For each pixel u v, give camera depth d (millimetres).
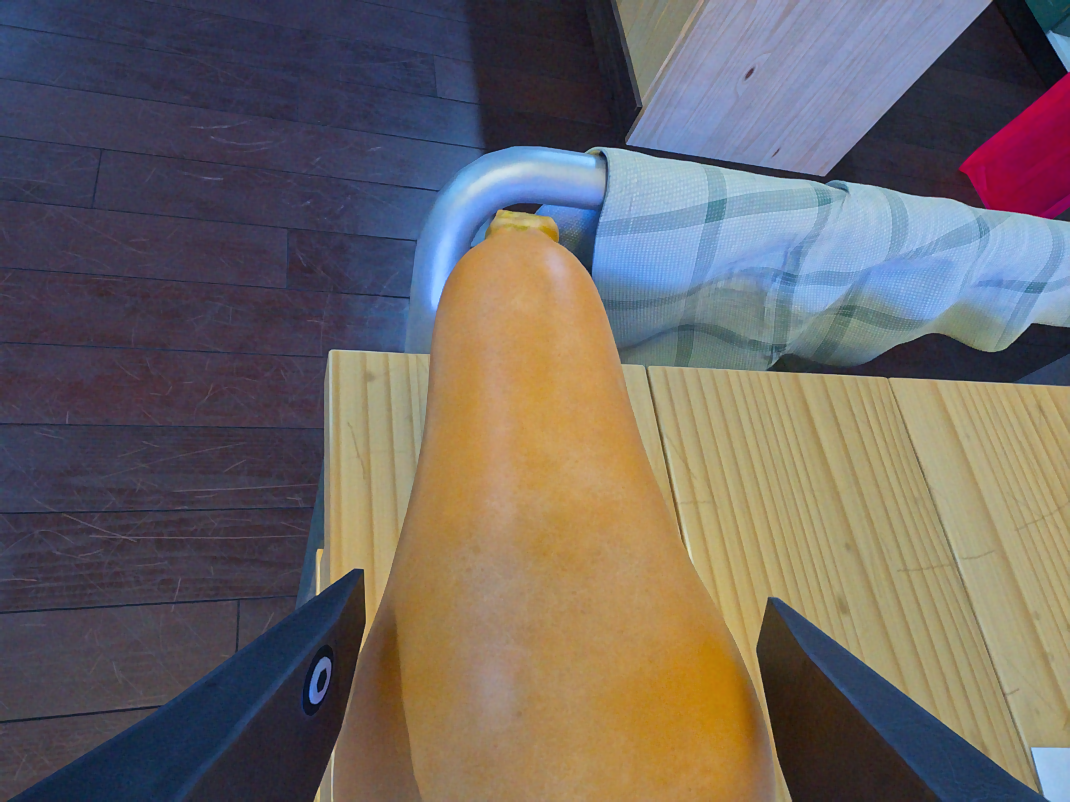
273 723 77
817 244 282
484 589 97
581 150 1560
